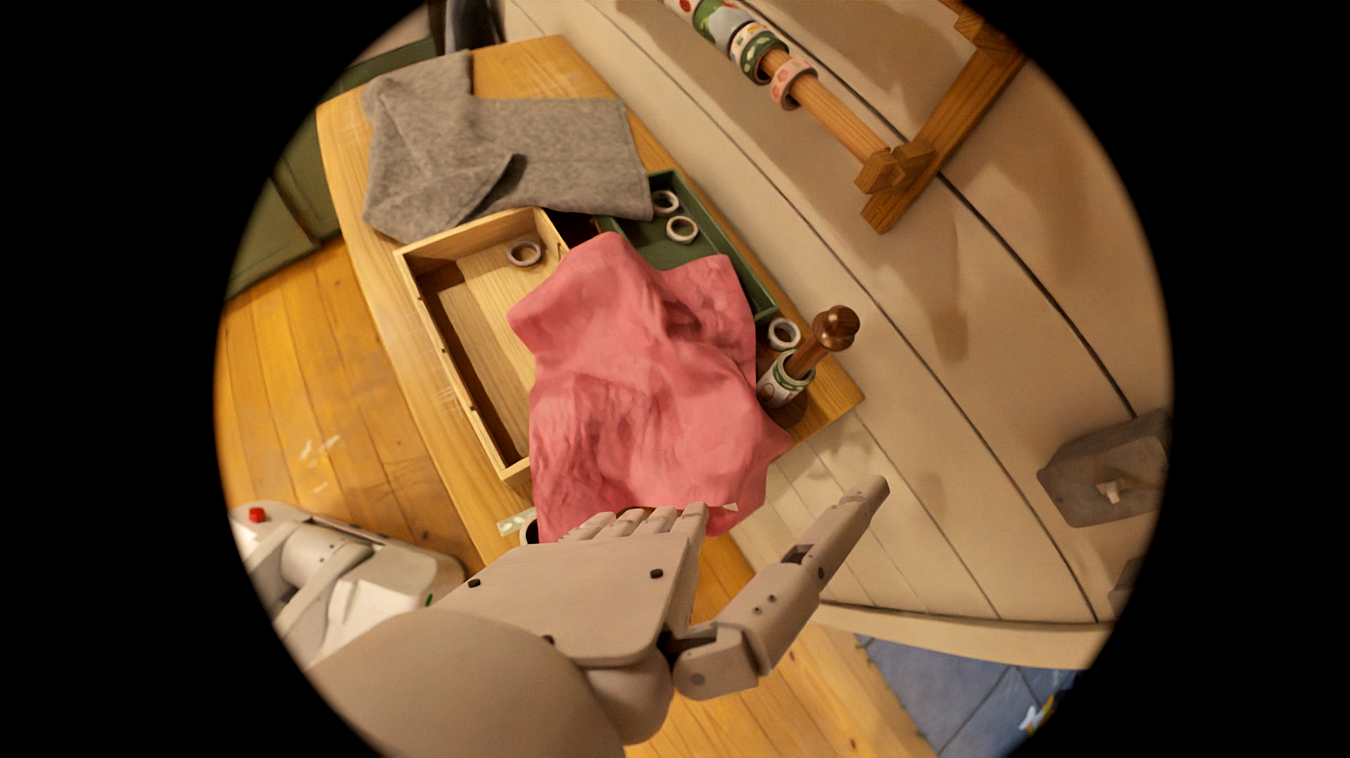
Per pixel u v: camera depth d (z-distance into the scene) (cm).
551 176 53.0
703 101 49.1
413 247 41.0
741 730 107.7
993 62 21.5
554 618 11.0
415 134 48.8
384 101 50.6
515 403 41.3
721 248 52.9
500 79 60.1
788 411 45.9
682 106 52.8
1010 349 33.2
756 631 10.2
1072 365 29.2
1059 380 30.6
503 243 48.0
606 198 47.8
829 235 43.9
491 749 5.2
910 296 39.3
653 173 53.0
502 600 12.4
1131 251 22.1
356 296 131.4
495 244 47.4
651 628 10.0
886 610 69.6
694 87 49.1
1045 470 30.3
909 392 44.9
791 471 75.9
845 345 33.3
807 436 47.2
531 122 56.8
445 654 6.5
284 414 112.6
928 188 32.6
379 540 87.2
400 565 81.4
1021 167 26.0
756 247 54.8
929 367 41.8
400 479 114.3
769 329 49.8
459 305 44.0
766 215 50.4
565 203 45.8
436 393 40.5
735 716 108.9
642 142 60.0
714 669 9.9
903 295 39.9
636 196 50.2
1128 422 26.3
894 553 60.8
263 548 66.6
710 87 46.9
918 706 118.6
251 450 106.1
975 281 33.1
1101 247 23.9
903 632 66.0
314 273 131.1
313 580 66.6
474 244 45.5
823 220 43.6
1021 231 28.2
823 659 118.8
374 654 6.1
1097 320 26.2
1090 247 24.5
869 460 56.0
